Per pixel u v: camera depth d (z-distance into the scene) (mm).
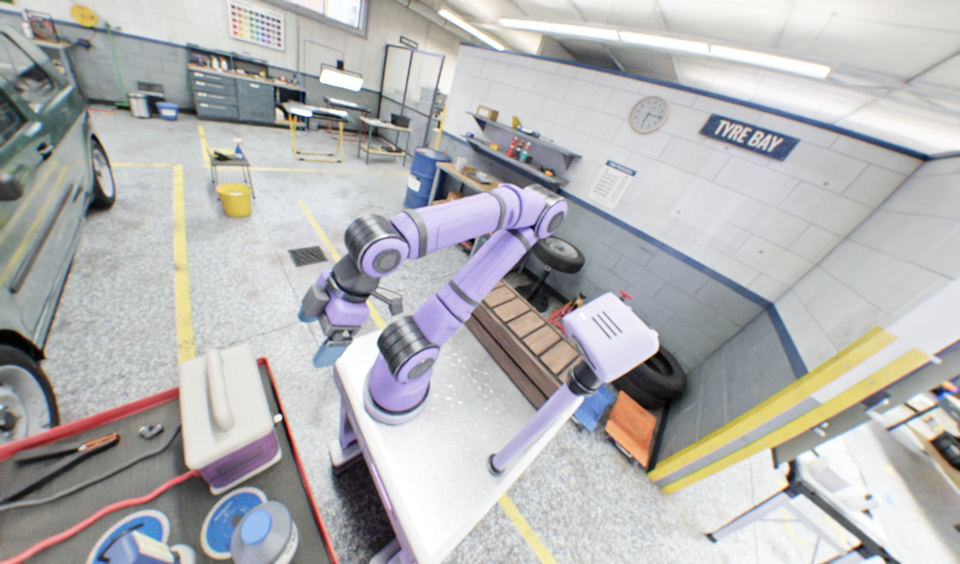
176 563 376
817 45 2725
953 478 2036
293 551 449
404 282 2530
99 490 447
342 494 1152
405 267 2731
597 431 1795
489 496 575
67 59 3393
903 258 977
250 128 4907
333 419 1399
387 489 542
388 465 571
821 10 2236
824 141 1472
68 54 3376
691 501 1542
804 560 1375
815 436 1199
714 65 4398
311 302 350
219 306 1734
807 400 1042
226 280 1925
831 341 1070
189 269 1897
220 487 493
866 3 1926
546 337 870
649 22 3902
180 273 1843
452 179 4014
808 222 1587
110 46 3609
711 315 2060
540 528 1249
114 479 467
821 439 1159
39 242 1097
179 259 1941
